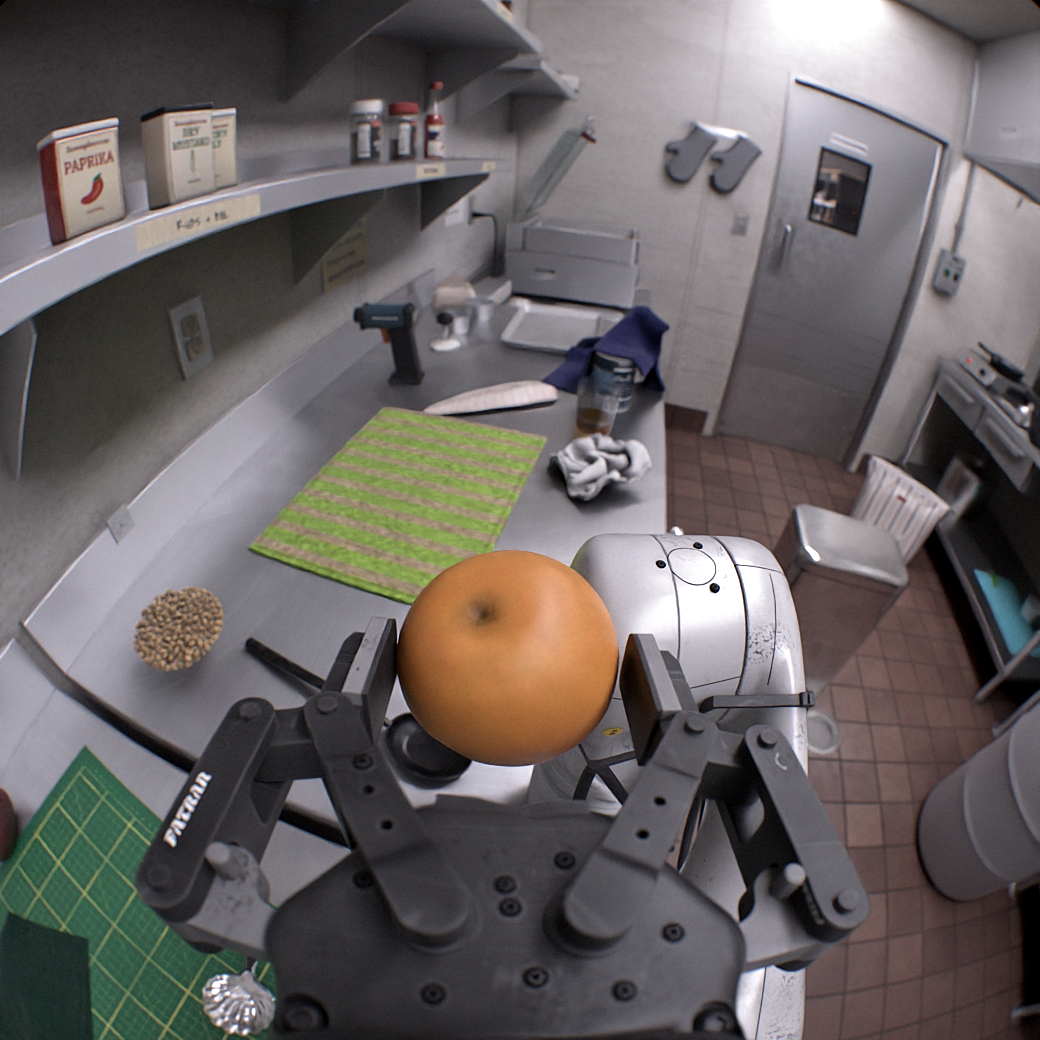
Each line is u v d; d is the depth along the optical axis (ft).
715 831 0.589
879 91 4.287
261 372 2.662
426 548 2.199
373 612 1.931
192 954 0.868
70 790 1.132
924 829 3.376
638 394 3.501
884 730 4.536
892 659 5.303
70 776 1.170
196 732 1.441
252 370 2.573
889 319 6.766
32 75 0.610
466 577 0.480
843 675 5.148
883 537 3.830
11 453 1.110
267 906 0.217
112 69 0.912
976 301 5.784
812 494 7.926
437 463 2.679
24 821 0.976
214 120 1.255
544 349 3.920
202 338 2.072
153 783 1.261
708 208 6.497
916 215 5.460
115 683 1.509
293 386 2.950
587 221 7.109
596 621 0.469
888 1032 1.955
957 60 3.253
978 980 1.999
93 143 0.778
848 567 3.542
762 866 0.284
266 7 1.413
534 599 0.448
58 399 1.347
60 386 1.342
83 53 0.744
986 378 5.492
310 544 2.164
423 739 1.542
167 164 1.015
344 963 0.181
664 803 0.284
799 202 6.088
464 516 2.373
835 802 3.952
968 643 5.451
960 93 3.635
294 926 0.195
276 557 2.088
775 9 3.973
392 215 3.648
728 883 0.503
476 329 4.279
